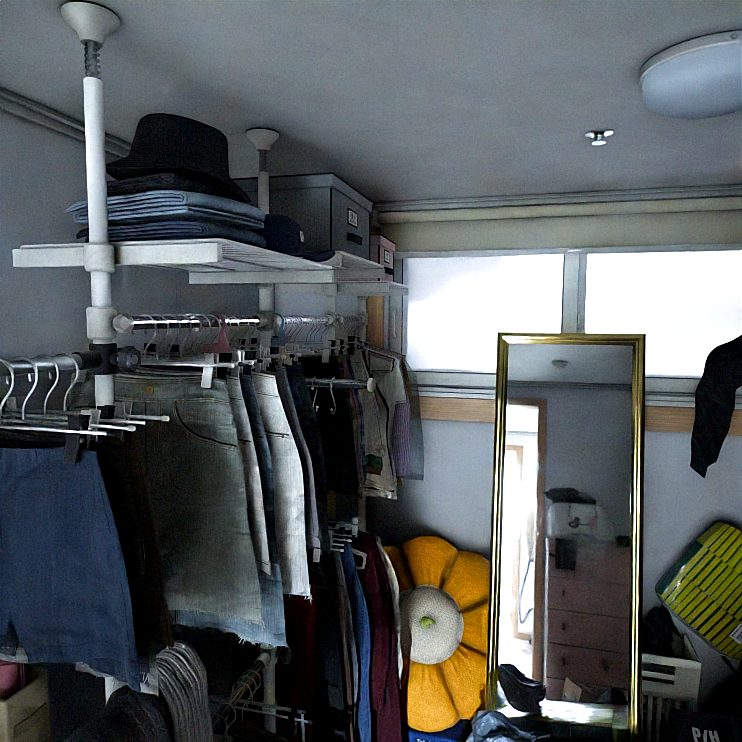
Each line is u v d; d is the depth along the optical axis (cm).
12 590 78.0
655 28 93.1
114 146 152.8
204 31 94.7
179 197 96.1
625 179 195.4
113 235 104.8
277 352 127.5
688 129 143.1
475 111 131.1
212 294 204.5
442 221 229.0
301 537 111.5
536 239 220.2
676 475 217.2
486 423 234.5
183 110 131.3
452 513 241.4
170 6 87.1
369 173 188.6
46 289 134.2
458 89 118.4
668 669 221.2
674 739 177.8
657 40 97.1
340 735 167.9
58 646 76.1
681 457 216.2
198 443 102.1
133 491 84.1
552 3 85.8
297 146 158.9
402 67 108.1
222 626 113.6
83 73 111.4
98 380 93.0
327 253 132.3
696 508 216.3
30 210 129.4
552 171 185.0
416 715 197.5
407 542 231.1
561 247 218.0
